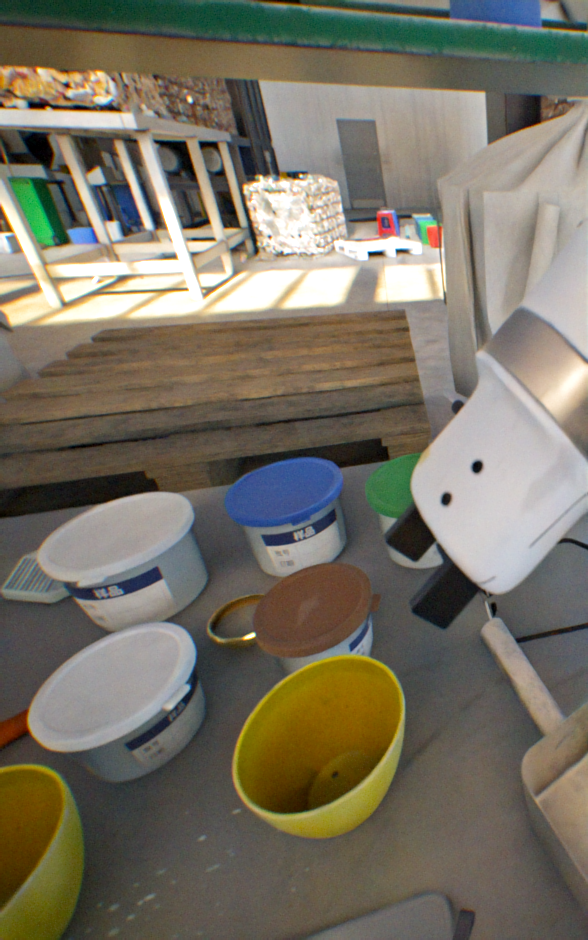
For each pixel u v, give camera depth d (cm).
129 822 31.6
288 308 495.9
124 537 43.0
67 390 129.3
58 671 33.5
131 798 32.8
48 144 1060.3
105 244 588.8
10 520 57.7
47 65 40.7
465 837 31.1
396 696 32.3
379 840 30.9
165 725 33.2
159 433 111.4
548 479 16.1
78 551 41.4
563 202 109.5
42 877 23.6
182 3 30.2
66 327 432.1
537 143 128.5
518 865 29.9
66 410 117.5
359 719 35.0
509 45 36.3
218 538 55.4
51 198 814.5
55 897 24.6
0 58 38.1
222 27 31.2
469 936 27.2
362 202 1513.7
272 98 1334.6
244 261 721.5
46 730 30.0
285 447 105.7
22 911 22.9
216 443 104.4
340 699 34.5
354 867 29.8
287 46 32.8
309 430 109.9
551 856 29.6
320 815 25.7
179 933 27.1
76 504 112.9
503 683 40.4
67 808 25.6
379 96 1404.7
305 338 171.1
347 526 57.5
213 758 35.1
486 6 40.1
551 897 28.6
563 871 28.4
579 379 15.5
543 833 29.2
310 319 186.5
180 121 575.0
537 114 1155.6
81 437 106.9
